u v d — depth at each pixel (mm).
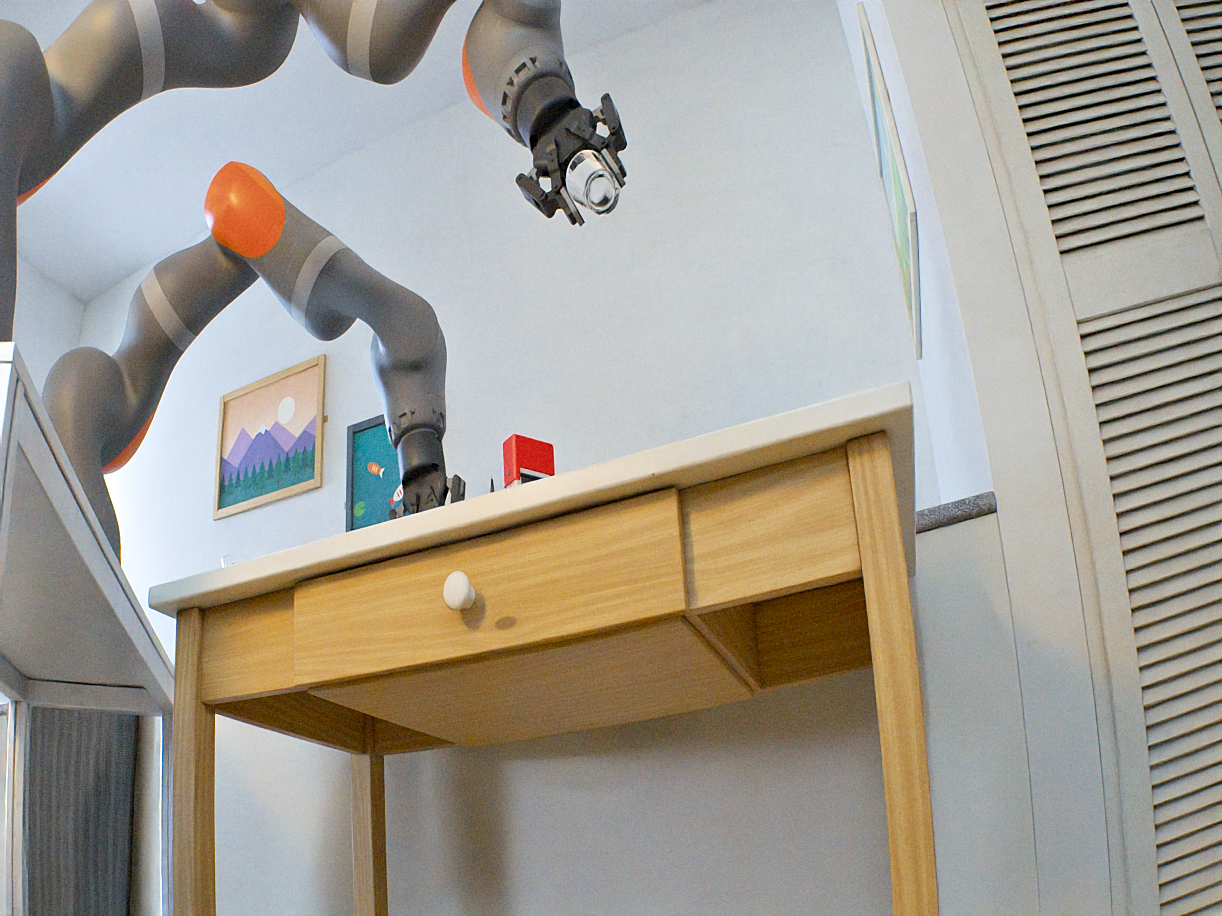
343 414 3289
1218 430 1114
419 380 1463
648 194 2971
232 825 1726
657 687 1158
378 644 1027
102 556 1029
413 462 1432
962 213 1399
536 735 1390
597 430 2845
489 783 1522
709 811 1359
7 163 871
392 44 1114
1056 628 1191
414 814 1566
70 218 3684
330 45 1139
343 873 1596
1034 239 1313
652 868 1374
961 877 1170
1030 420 1277
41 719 2027
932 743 1238
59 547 902
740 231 2798
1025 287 1324
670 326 2824
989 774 1189
